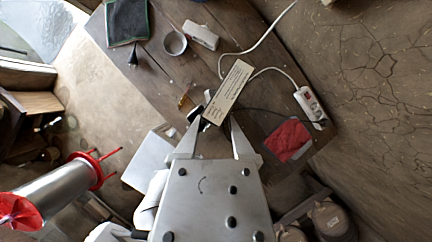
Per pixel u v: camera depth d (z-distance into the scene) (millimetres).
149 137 526
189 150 120
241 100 445
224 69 421
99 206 1212
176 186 72
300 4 264
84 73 1133
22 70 791
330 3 183
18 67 770
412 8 123
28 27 977
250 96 443
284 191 1497
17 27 972
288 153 488
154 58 407
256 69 423
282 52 412
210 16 383
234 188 72
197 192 70
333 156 710
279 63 420
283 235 980
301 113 461
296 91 435
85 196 1212
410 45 144
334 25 236
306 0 244
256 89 438
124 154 1338
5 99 721
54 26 994
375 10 152
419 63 147
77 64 1108
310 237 919
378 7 146
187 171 81
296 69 425
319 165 1087
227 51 409
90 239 208
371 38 187
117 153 1334
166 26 386
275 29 402
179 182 75
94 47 1082
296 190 1501
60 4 948
